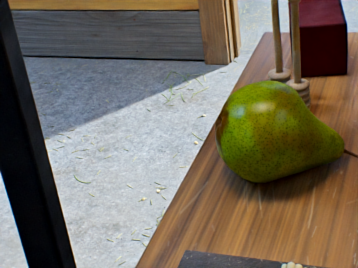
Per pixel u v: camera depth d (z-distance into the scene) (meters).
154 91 2.382
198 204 0.534
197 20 2.452
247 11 2.885
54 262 0.728
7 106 0.640
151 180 1.928
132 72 2.532
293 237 0.488
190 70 2.484
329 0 0.710
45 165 0.694
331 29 0.659
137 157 2.038
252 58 0.739
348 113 0.619
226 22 2.420
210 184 0.554
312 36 0.665
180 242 0.499
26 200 0.692
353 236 0.482
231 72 2.429
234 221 0.511
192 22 2.462
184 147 2.052
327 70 0.681
